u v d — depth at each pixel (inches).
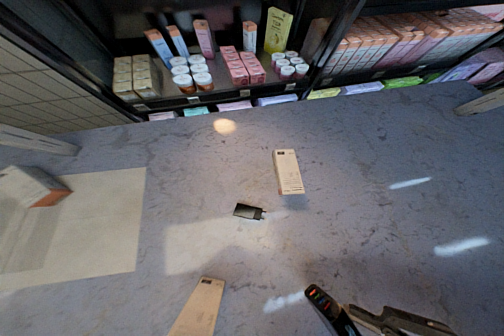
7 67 13.92
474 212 12.85
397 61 27.79
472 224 12.43
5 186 11.46
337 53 21.52
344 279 10.67
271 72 26.04
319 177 13.93
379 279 10.71
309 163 14.52
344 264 11.05
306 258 11.16
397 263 11.15
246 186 13.42
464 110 16.90
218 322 9.58
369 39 20.77
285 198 13.03
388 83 33.71
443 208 12.94
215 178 13.68
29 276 10.37
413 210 12.82
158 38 20.97
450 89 19.50
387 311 6.80
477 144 15.88
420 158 15.01
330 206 12.82
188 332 6.32
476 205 13.11
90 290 10.12
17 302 9.79
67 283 10.26
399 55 24.73
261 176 13.85
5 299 9.84
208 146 15.10
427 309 10.06
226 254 11.17
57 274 10.45
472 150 15.54
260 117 16.85
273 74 25.82
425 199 13.25
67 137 15.22
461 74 39.50
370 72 26.79
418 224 12.35
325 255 11.27
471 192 13.61
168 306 9.86
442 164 14.77
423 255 11.40
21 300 9.83
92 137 15.28
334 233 11.93
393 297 10.29
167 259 10.96
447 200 13.25
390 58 25.00
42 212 12.14
